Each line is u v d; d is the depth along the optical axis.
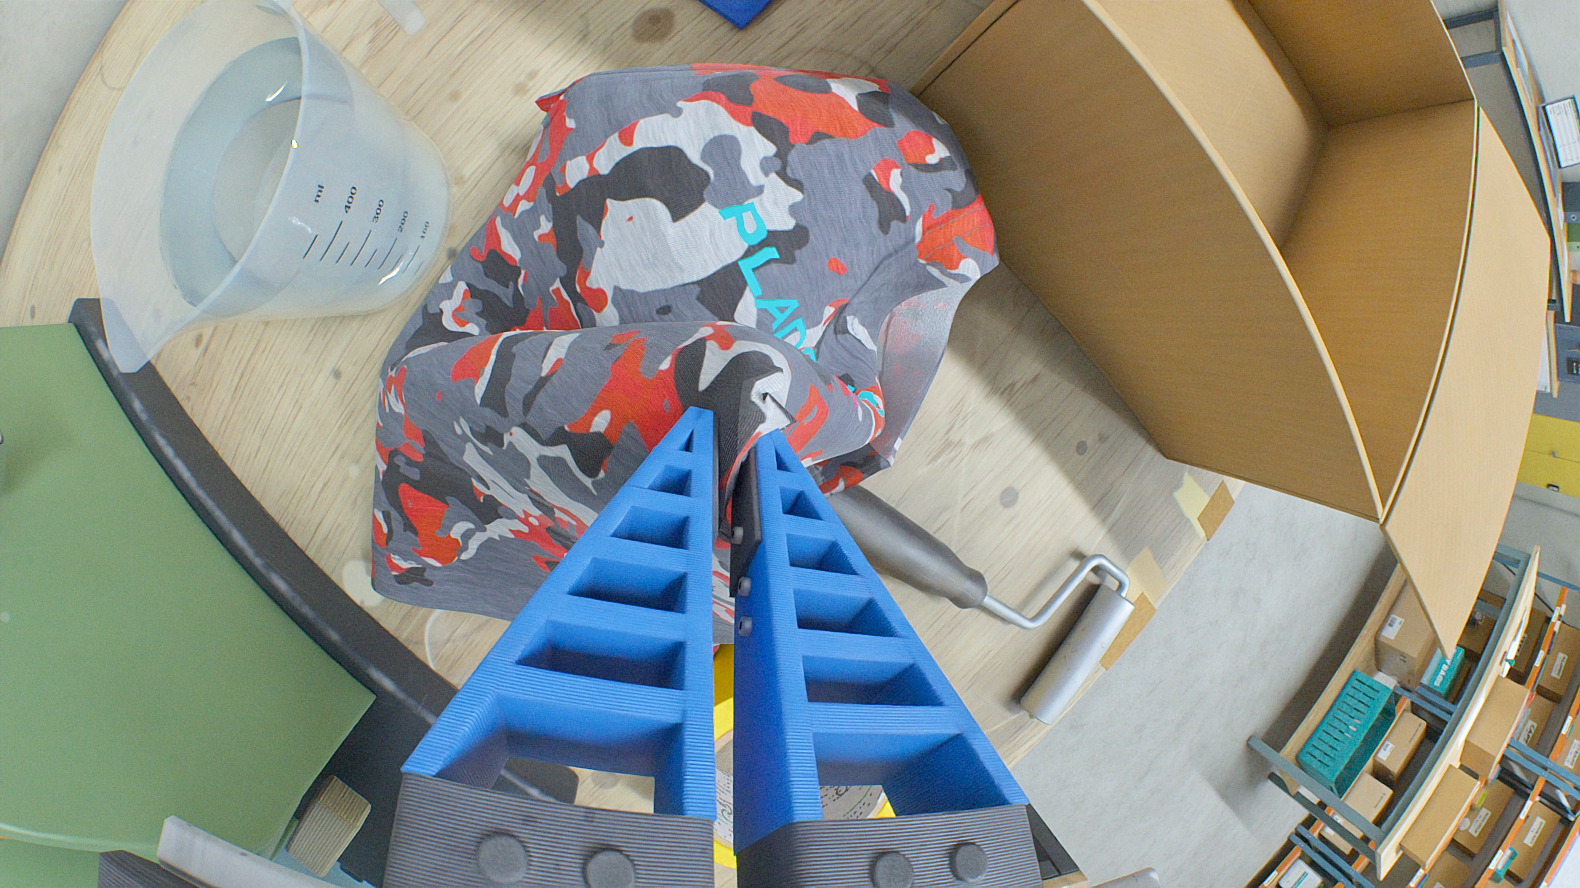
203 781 0.096
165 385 0.173
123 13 0.118
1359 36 0.175
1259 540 1.463
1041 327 0.241
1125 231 0.153
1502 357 0.133
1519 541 1.792
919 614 0.255
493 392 0.137
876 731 0.059
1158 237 0.143
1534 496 1.747
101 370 0.141
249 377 0.186
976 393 0.241
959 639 0.262
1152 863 1.723
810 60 0.205
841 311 0.185
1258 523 1.449
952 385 0.239
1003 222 0.204
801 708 0.059
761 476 0.089
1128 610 0.252
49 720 0.056
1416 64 0.152
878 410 0.187
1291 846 2.106
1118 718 1.473
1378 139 0.203
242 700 0.131
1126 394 0.246
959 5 0.209
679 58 0.197
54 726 0.057
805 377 0.126
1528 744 1.077
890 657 0.068
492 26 0.180
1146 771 1.562
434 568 0.203
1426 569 0.138
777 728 0.058
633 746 0.058
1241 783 1.744
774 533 0.079
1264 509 1.444
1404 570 0.141
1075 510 0.260
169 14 0.132
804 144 0.142
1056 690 0.256
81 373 0.128
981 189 0.195
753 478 0.089
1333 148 0.240
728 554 0.111
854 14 0.203
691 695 0.056
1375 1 0.147
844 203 0.148
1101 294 0.194
